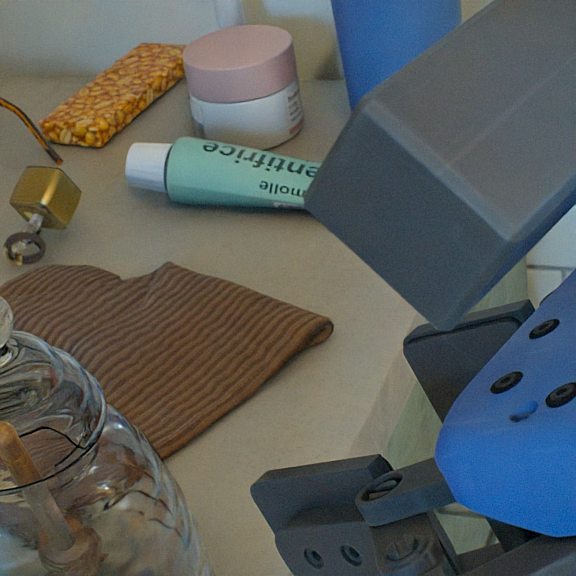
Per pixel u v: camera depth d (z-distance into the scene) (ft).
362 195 0.698
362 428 1.931
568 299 0.918
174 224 2.470
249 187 2.420
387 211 0.693
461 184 0.660
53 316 2.176
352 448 1.897
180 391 2.019
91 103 2.837
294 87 2.657
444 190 0.664
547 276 3.060
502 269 0.693
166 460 1.923
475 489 0.817
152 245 2.419
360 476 0.970
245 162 2.438
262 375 2.029
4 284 2.347
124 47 3.116
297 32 2.954
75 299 2.224
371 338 2.100
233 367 2.046
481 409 0.837
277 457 1.897
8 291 2.324
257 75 2.582
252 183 2.419
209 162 2.442
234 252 2.362
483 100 0.695
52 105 2.977
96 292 2.244
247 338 2.082
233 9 2.784
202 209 2.501
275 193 2.408
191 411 1.982
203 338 2.100
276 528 1.064
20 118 2.741
